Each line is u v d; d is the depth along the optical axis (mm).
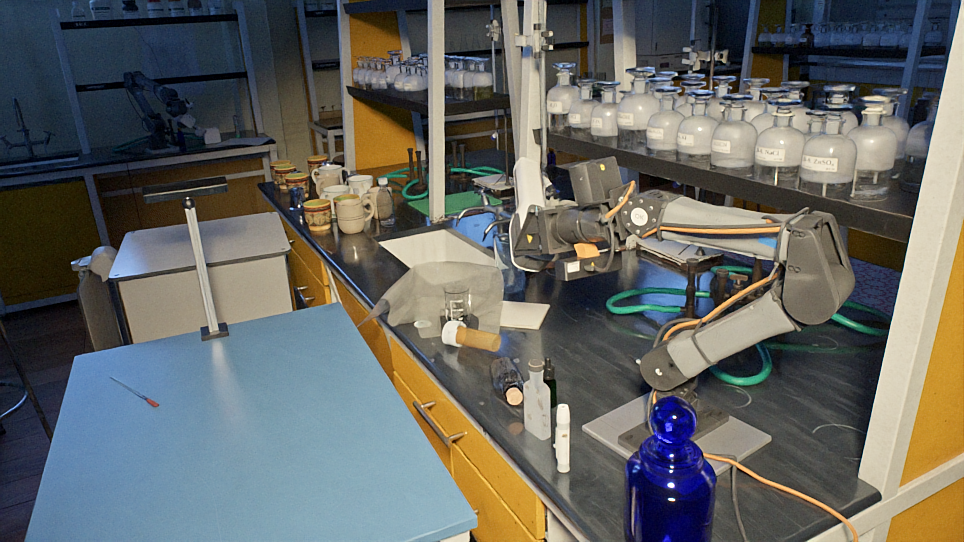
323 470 1084
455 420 1318
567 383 1240
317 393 1308
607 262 1021
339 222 2154
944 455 1006
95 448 1172
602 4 5381
